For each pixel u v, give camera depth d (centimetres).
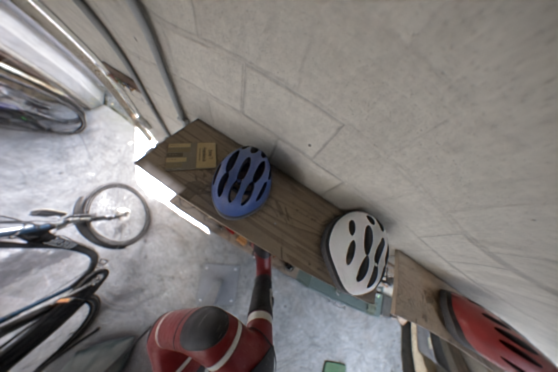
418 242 38.3
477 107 11.9
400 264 45.3
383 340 159.9
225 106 32.6
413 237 37.7
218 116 37.1
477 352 35.9
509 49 9.4
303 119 25.9
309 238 37.6
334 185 37.6
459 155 16.0
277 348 123.8
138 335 92.6
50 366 78.3
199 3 15.9
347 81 17.3
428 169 20.5
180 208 81.0
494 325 33.6
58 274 91.6
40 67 121.6
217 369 17.6
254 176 40.1
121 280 104.6
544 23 8.8
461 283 44.6
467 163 16.1
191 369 30.9
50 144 125.7
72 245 67.1
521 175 14.3
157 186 154.0
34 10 37.3
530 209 16.7
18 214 99.0
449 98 12.5
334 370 125.0
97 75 48.5
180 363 30.2
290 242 35.3
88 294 78.4
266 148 39.0
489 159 14.4
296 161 37.3
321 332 144.0
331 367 125.7
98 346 80.7
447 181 19.9
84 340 83.5
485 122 12.4
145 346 91.3
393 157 22.7
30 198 104.4
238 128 37.5
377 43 12.4
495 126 12.3
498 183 15.8
